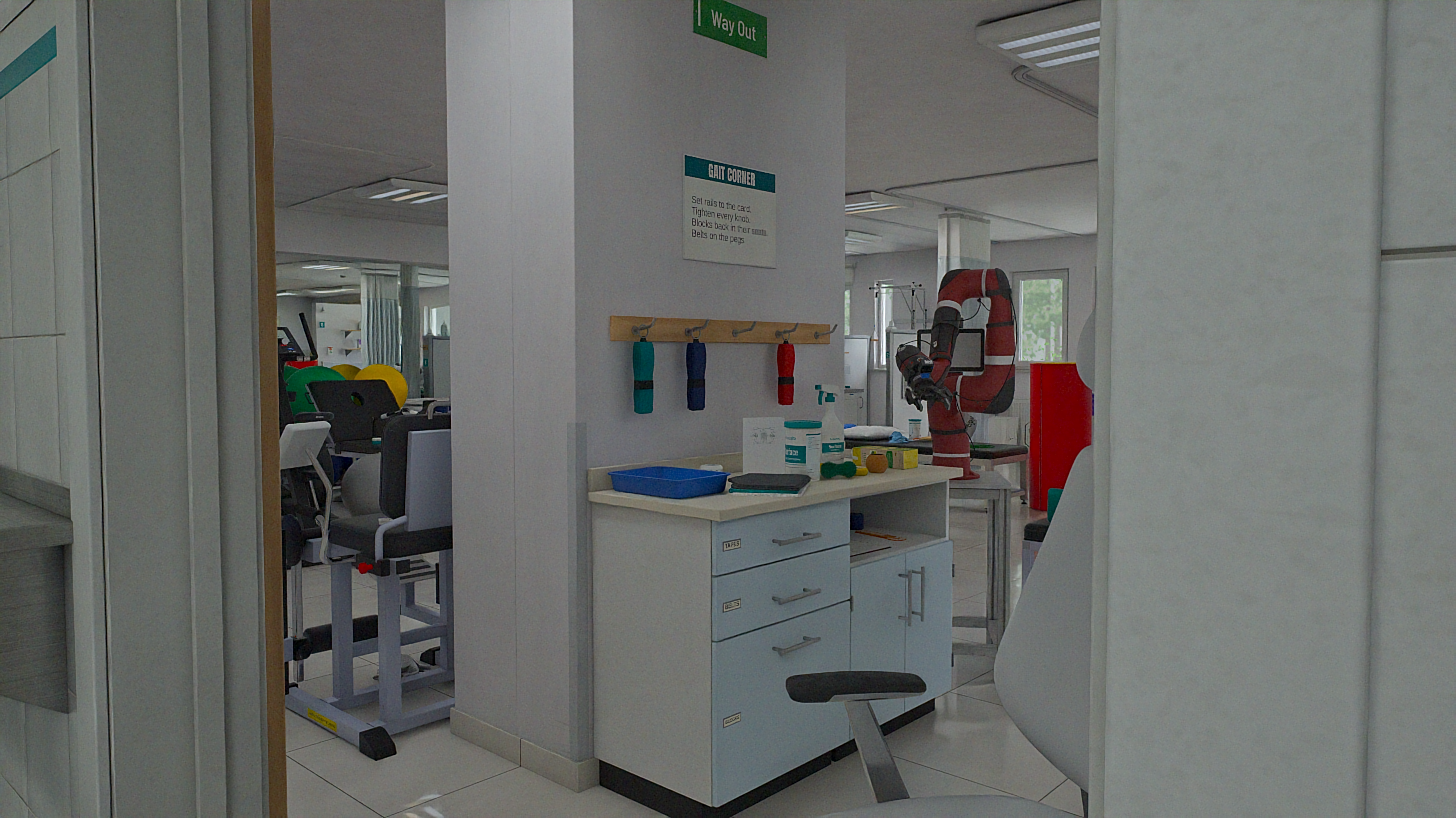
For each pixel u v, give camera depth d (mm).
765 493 2514
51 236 1082
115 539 1010
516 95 2713
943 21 3800
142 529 1029
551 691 2693
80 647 1036
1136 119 282
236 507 1099
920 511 3231
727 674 2365
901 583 2942
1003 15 3734
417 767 2780
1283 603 260
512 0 2711
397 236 9300
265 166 1354
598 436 2643
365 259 9203
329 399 7882
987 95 4876
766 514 2458
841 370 3472
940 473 3043
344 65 4360
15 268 1195
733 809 2482
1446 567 241
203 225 1054
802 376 3305
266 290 1360
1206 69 269
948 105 5068
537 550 2716
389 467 2950
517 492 2771
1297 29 254
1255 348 263
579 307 2582
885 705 2894
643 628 2503
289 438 2842
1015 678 1314
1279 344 259
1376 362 247
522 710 2789
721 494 2550
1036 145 6030
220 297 1080
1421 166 242
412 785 2663
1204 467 273
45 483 1110
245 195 1097
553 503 2660
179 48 1036
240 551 1103
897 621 2931
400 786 2657
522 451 2748
